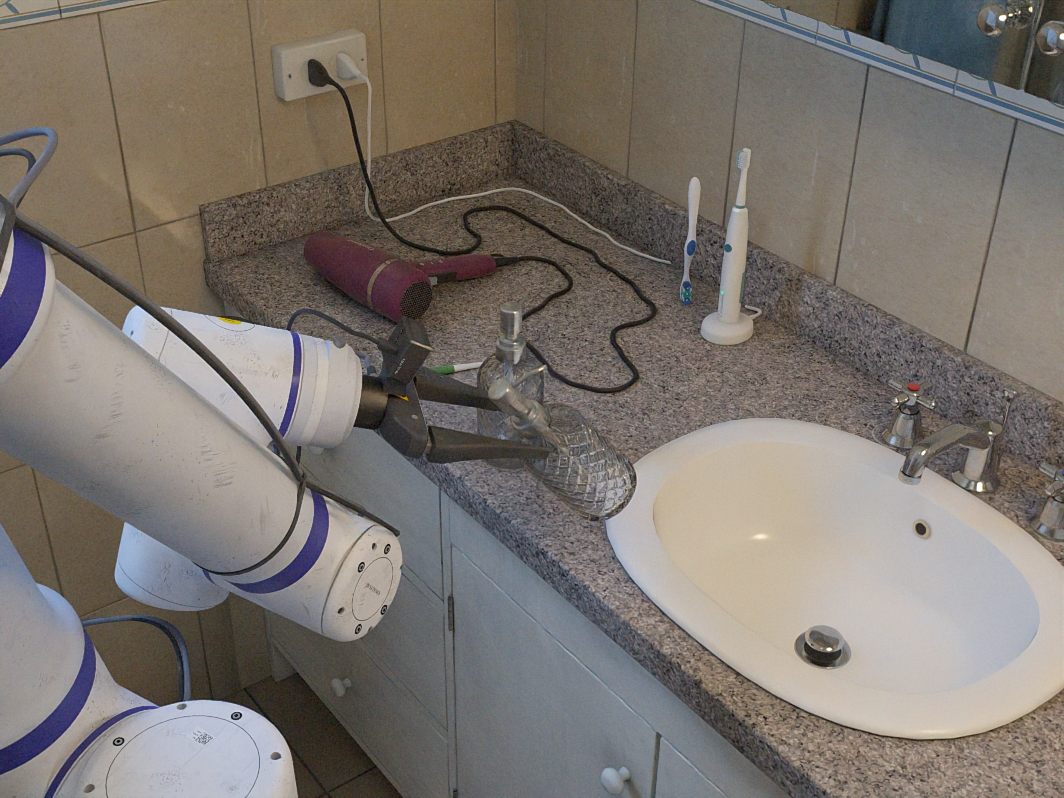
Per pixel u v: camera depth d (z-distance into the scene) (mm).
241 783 992
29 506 1960
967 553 1457
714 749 1319
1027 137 1437
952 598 1486
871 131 1602
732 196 1831
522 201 2123
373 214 2072
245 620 2323
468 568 1628
